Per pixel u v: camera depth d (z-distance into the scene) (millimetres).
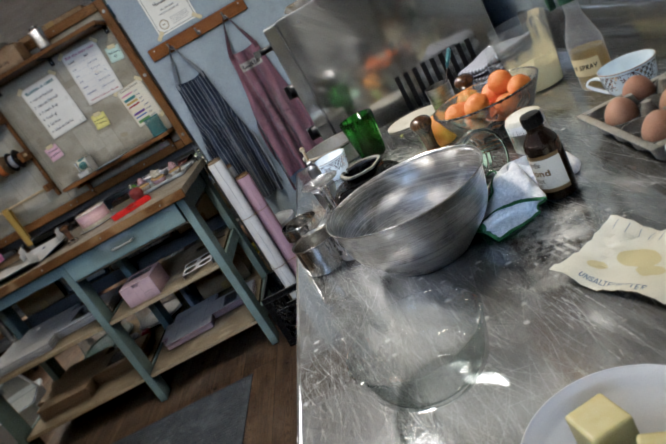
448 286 684
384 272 801
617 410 376
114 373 3013
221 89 2928
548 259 629
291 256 2688
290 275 2701
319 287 866
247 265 3530
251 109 2971
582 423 380
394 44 1621
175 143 3050
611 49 1145
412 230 655
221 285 3501
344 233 796
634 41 1052
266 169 3065
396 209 855
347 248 725
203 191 3058
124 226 2523
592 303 531
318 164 1375
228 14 2806
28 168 3050
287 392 2383
